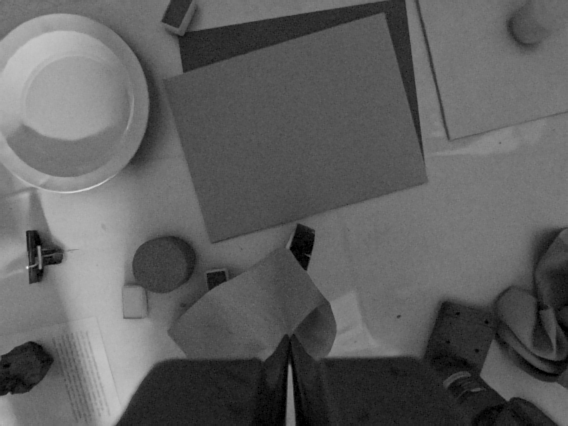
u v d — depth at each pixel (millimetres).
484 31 232
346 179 242
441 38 233
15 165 235
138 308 248
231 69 239
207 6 240
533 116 235
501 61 233
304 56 237
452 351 240
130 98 237
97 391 261
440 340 240
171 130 247
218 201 246
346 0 237
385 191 242
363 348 253
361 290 250
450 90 235
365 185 242
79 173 238
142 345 258
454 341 240
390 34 236
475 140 240
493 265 246
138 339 258
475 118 236
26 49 232
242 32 239
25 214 254
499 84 234
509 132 239
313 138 241
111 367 260
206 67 240
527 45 232
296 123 240
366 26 235
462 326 239
